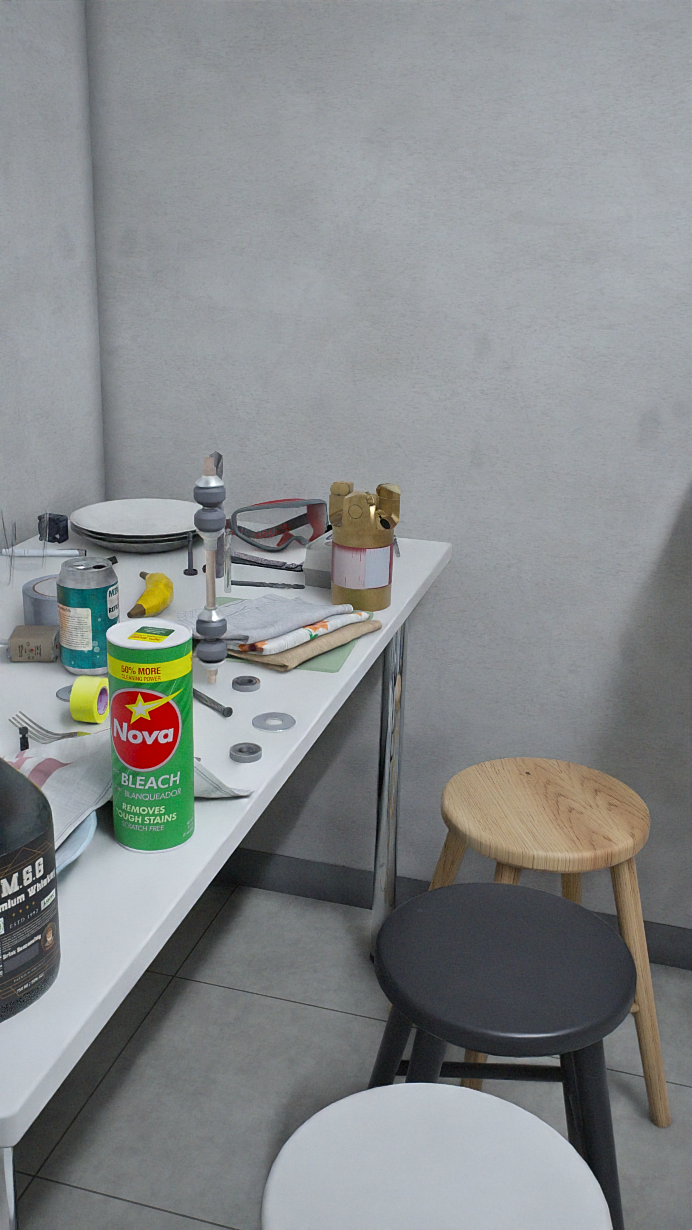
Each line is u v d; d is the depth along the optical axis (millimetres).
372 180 1791
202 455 2008
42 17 1723
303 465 1962
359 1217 976
